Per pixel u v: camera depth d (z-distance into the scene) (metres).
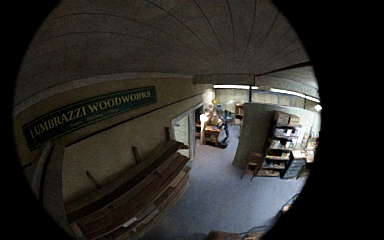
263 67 0.826
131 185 0.967
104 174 1.024
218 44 0.492
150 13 0.208
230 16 0.174
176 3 0.161
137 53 0.604
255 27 0.164
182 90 2.474
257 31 0.184
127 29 0.282
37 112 0.321
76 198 0.558
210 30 0.328
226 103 6.195
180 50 0.654
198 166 3.221
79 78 0.698
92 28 0.181
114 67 0.804
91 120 0.903
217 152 3.720
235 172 2.403
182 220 1.359
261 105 1.806
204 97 4.058
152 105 1.699
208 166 3.097
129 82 1.294
